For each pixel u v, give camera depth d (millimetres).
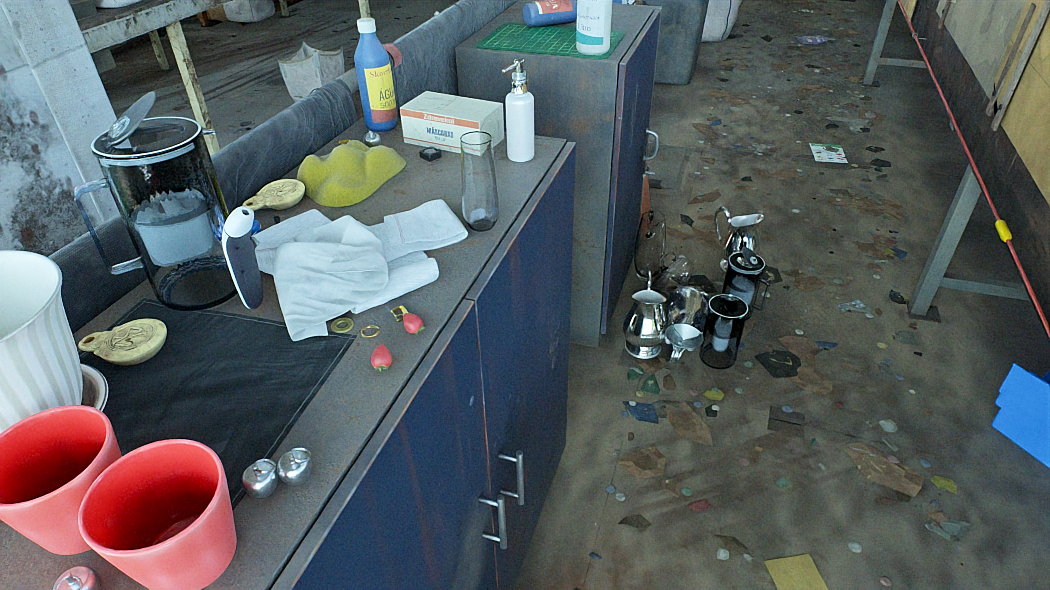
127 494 560
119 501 553
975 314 2323
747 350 2192
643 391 2050
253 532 605
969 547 1615
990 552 1603
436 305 869
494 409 1066
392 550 763
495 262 952
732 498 1736
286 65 8850
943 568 1572
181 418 716
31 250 1047
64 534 560
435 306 867
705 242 2713
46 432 602
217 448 682
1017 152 1687
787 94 4016
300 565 581
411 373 773
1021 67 1677
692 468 1814
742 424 1937
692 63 4089
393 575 780
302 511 622
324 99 1298
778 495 1741
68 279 843
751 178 3158
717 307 2019
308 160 1120
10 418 605
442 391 825
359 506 661
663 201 2995
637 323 2092
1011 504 1709
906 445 1867
